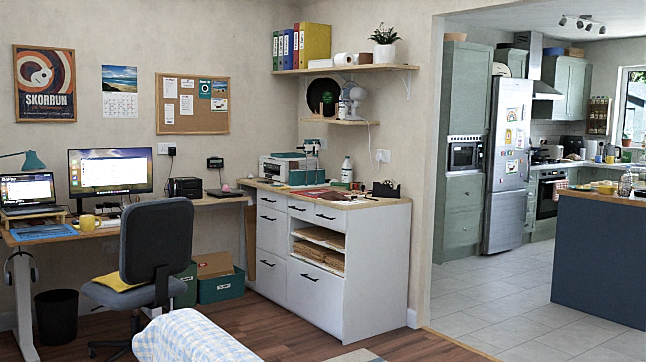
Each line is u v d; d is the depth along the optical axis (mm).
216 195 4028
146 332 1460
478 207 5456
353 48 4060
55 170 3585
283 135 4634
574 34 6439
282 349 3336
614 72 6785
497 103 5327
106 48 3687
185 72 4044
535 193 6058
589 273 4032
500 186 5506
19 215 3146
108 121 3752
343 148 4225
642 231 3717
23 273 3189
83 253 3755
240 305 4052
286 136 4654
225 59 4227
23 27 3378
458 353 3342
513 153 5559
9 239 2931
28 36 3400
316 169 4055
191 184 3925
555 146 6681
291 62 4260
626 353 3402
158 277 2860
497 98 5323
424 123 3534
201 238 4283
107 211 3699
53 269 3649
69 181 3423
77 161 3437
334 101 4149
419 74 3544
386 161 3830
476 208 5438
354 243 3367
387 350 3359
